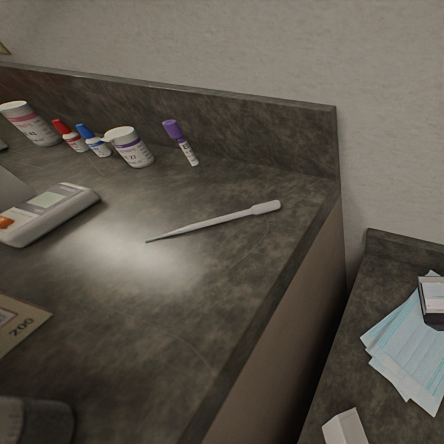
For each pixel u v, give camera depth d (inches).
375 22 8.54
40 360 7.36
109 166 14.39
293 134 12.20
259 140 13.16
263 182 13.46
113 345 7.66
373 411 11.83
